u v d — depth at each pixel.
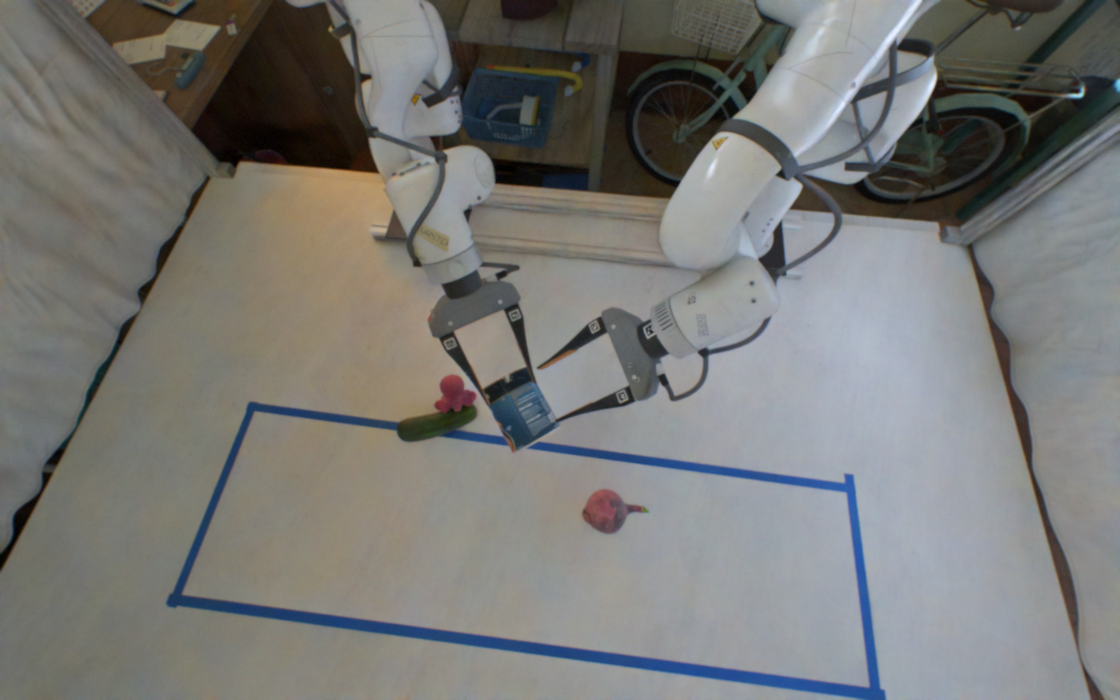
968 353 0.923
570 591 0.767
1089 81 1.648
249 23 1.347
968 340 0.934
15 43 0.751
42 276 0.818
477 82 1.744
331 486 0.839
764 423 0.873
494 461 0.853
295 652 0.739
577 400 0.896
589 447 0.860
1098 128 0.750
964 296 0.973
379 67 0.519
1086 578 0.744
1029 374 0.864
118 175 0.929
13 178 0.765
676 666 0.724
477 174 0.575
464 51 2.063
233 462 0.858
